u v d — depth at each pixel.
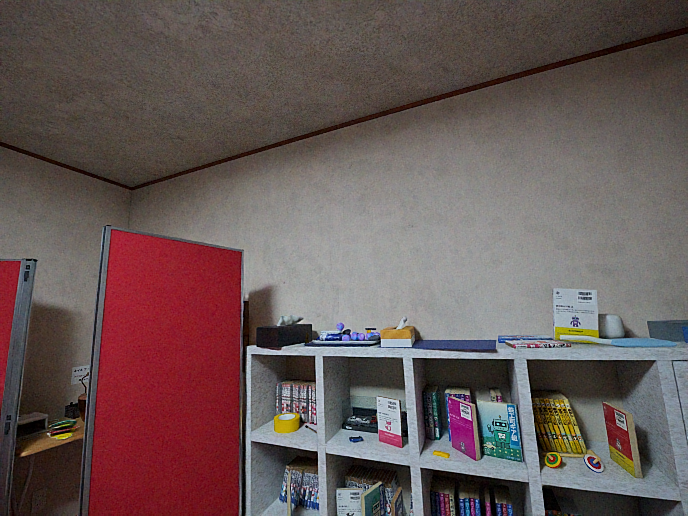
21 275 1.427
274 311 1.748
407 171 1.557
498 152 1.395
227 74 1.351
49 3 0.990
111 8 1.024
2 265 1.417
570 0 1.061
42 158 1.930
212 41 1.180
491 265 1.337
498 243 1.339
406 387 1.108
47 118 1.572
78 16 1.043
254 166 1.978
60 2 0.990
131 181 2.368
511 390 1.170
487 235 1.362
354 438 1.199
